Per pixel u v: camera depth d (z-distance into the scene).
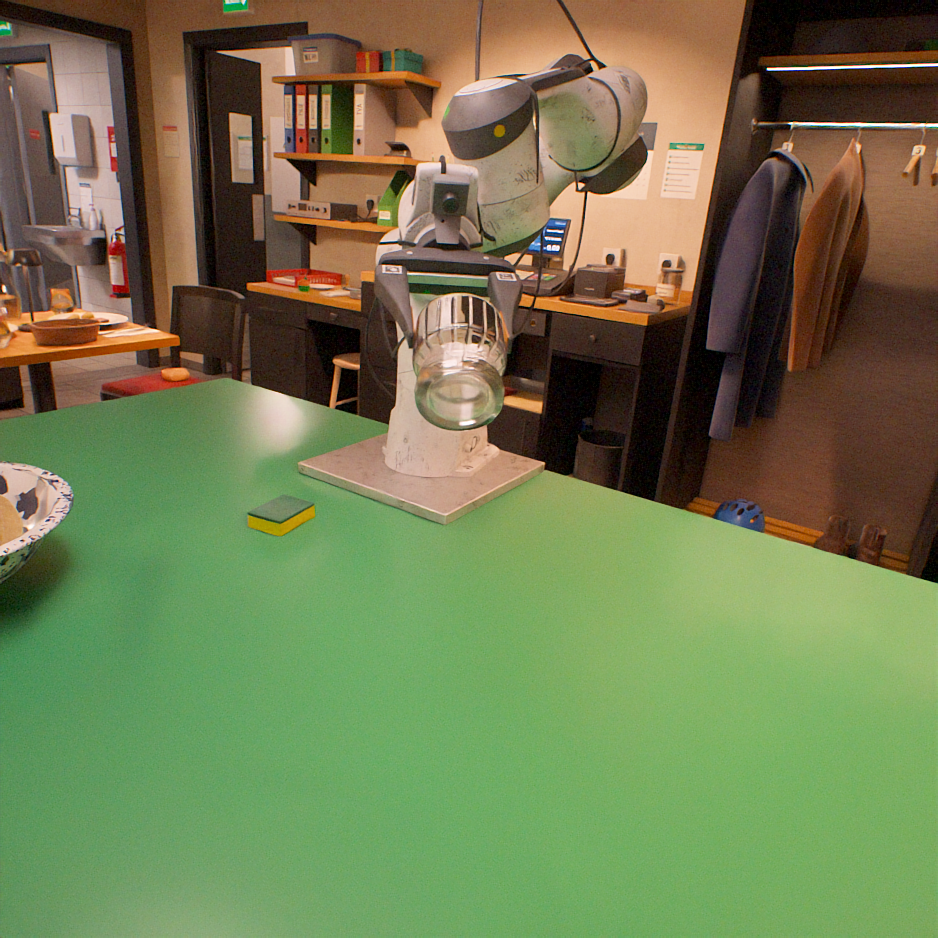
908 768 0.645
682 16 2.803
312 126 3.640
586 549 1.012
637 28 2.906
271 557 0.926
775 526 2.998
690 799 0.593
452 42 3.376
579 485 1.243
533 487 1.219
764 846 0.554
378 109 3.518
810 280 2.236
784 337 2.468
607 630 0.822
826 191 2.188
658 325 2.727
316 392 3.943
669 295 2.874
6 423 1.331
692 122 2.883
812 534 2.923
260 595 0.839
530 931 0.475
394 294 0.647
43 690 0.660
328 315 3.637
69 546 0.915
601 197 3.171
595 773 0.612
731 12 2.707
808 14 2.477
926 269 2.566
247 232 4.932
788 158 2.337
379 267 0.690
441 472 1.181
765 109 2.550
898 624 0.880
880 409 2.765
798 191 2.414
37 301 6.418
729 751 0.649
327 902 0.484
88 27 4.214
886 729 0.694
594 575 0.942
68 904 0.470
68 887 0.481
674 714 0.692
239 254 4.925
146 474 1.152
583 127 0.909
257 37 4.017
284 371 3.930
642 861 0.533
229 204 4.757
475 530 1.045
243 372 5.209
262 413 1.501
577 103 0.879
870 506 2.875
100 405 1.473
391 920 0.476
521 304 2.886
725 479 3.179
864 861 0.547
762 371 2.635
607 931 0.479
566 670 0.745
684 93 2.871
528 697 0.700
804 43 2.594
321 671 0.715
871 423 2.795
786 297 2.732
